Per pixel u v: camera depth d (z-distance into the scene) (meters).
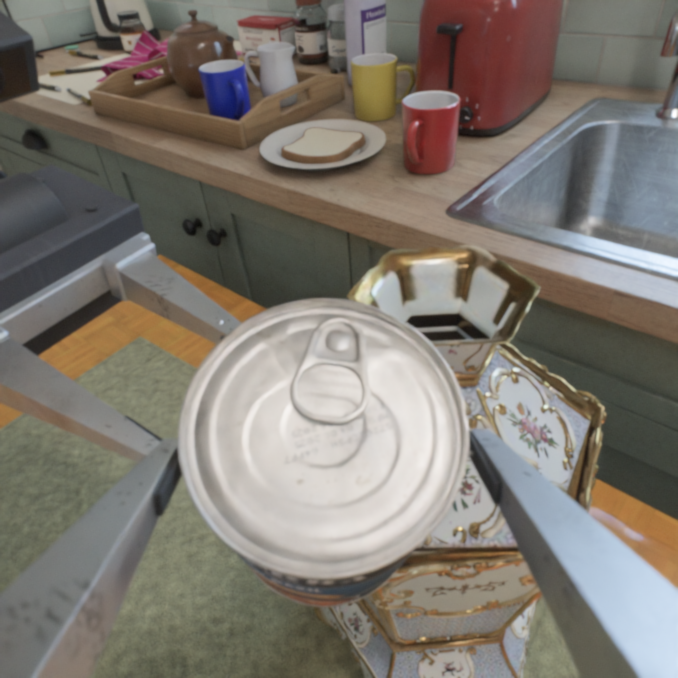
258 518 0.159
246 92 0.995
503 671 0.409
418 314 0.333
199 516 0.590
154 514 0.150
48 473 0.652
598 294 0.582
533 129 0.913
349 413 0.175
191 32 1.087
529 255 0.628
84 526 0.132
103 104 1.122
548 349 0.721
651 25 0.956
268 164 0.890
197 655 0.486
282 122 0.995
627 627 0.097
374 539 0.156
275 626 0.498
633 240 0.945
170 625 0.507
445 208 0.729
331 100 1.082
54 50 1.647
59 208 0.284
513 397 0.313
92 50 1.619
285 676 0.467
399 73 1.222
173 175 1.079
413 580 0.298
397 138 0.932
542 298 0.629
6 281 0.258
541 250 0.633
